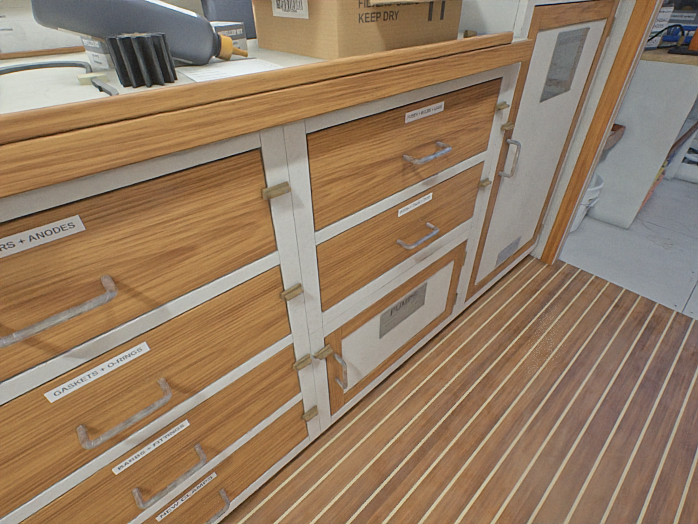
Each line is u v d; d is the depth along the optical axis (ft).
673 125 4.943
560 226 4.822
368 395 3.570
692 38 4.727
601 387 3.611
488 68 2.223
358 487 2.920
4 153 0.917
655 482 2.925
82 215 1.184
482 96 2.509
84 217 1.190
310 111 1.483
